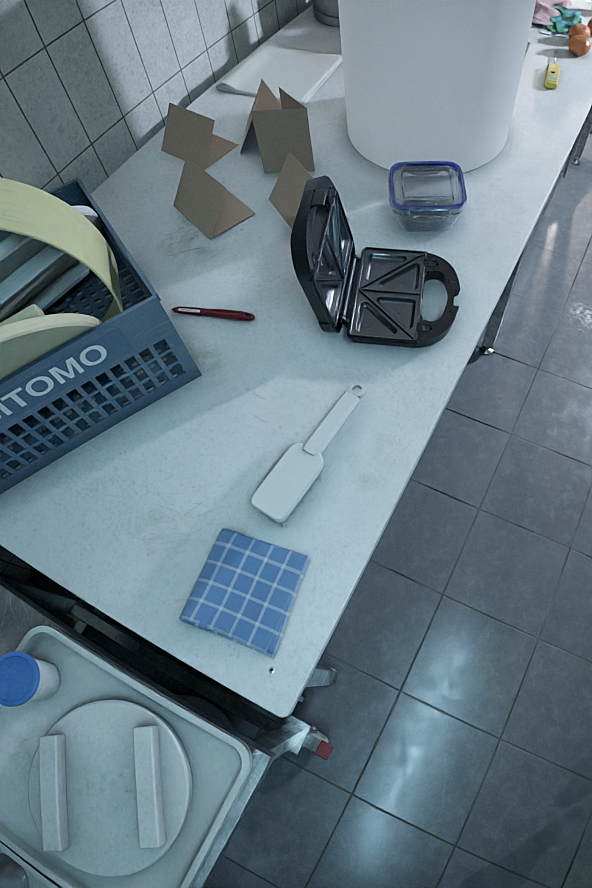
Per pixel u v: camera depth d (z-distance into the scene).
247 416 0.905
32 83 0.982
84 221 0.754
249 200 1.156
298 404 0.914
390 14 0.872
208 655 0.732
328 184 0.880
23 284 0.739
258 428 0.894
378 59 0.962
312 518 0.820
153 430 0.898
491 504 1.681
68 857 0.613
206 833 0.646
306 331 0.986
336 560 0.790
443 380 0.929
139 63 1.202
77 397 0.933
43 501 0.842
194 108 1.337
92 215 0.809
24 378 0.707
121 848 0.622
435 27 0.871
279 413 0.907
